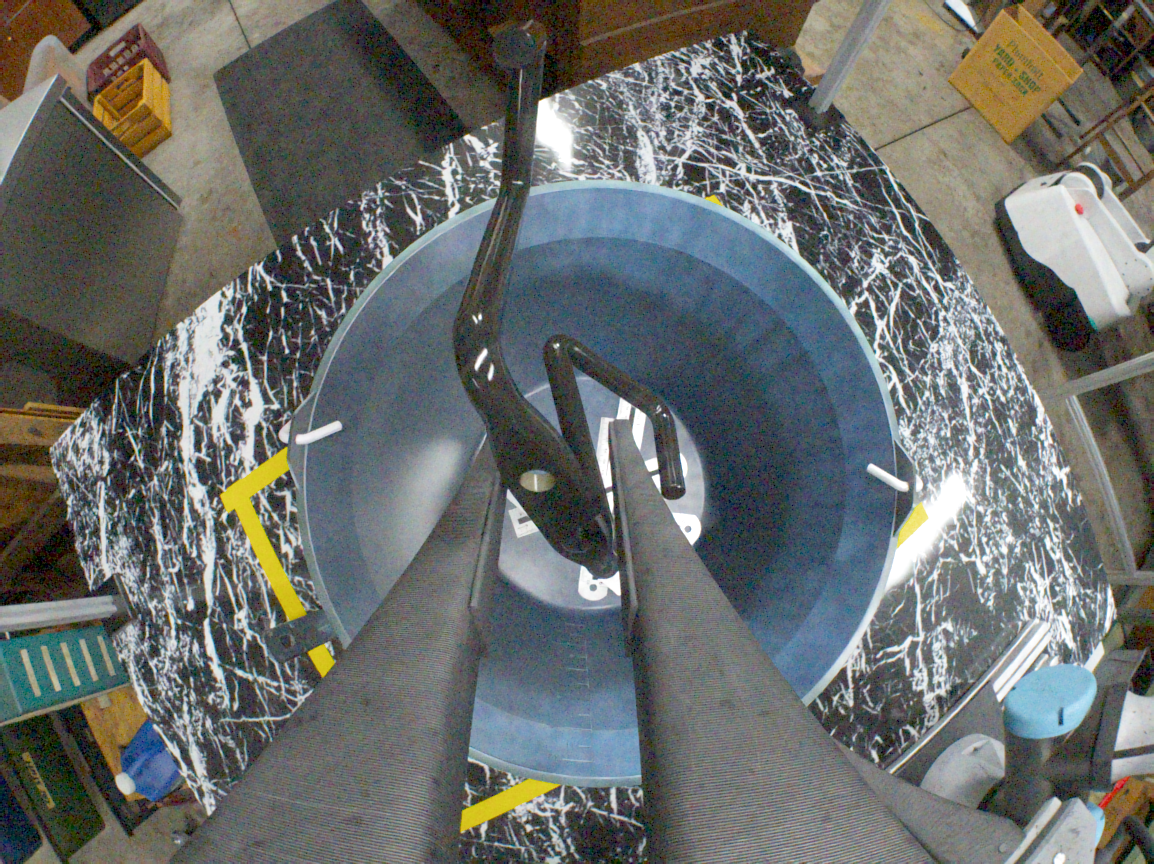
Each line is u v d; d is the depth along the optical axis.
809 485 0.328
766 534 0.369
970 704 0.419
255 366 0.504
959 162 1.576
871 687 0.459
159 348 0.506
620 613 0.458
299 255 0.524
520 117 0.112
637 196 0.283
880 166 0.557
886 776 0.160
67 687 0.491
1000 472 0.497
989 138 1.614
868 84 1.622
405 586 0.079
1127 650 1.050
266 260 0.523
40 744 0.783
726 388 0.404
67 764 0.842
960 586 0.476
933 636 0.467
